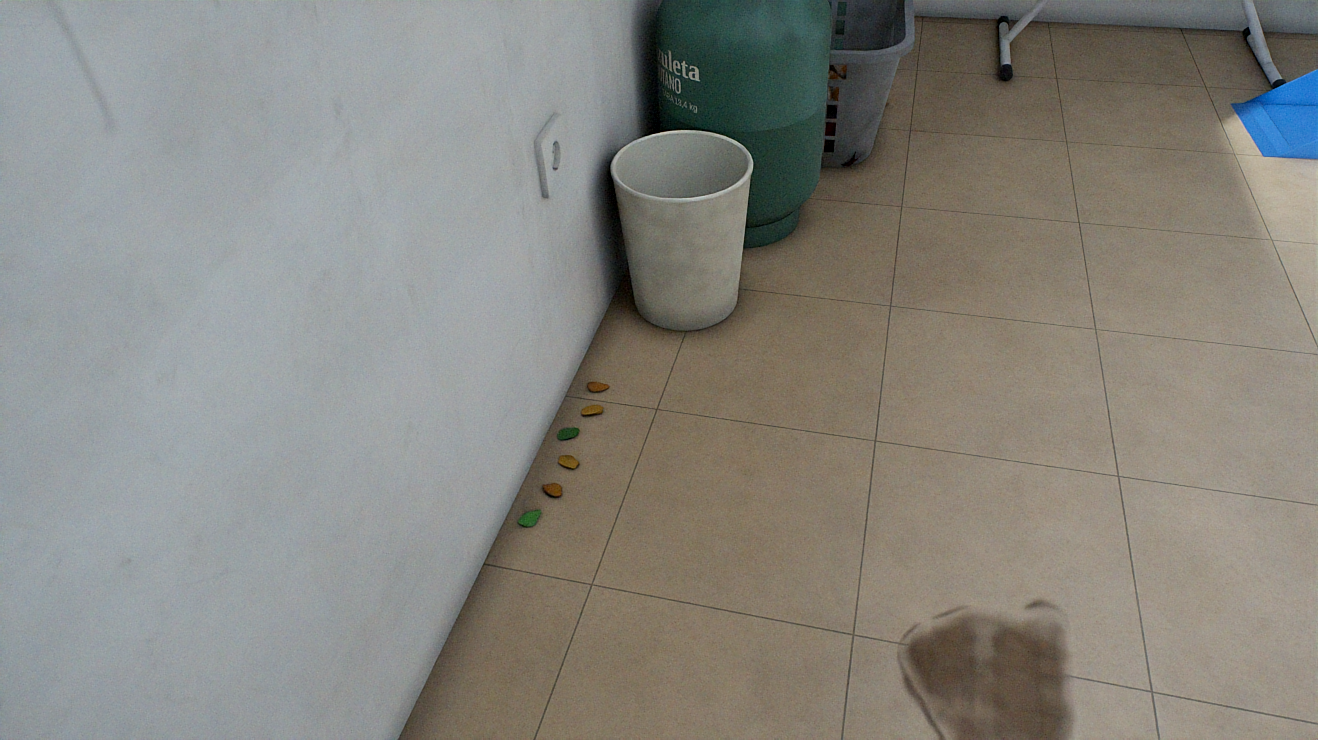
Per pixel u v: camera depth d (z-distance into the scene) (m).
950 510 1.213
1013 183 1.833
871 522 1.204
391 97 0.820
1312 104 2.014
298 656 0.795
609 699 1.031
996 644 1.061
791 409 1.372
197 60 0.589
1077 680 1.023
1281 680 1.012
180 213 0.593
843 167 1.912
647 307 1.519
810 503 1.233
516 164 1.113
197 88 0.592
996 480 1.249
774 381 1.421
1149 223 1.703
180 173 0.588
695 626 1.098
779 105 1.485
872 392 1.392
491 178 1.049
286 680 0.782
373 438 0.869
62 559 0.539
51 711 0.546
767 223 1.673
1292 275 1.563
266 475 0.717
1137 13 2.383
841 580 1.138
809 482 1.261
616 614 1.115
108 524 0.569
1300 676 1.014
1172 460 1.261
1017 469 1.262
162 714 0.639
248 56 0.634
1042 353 1.441
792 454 1.302
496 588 1.152
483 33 0.980
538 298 1.248
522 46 1.084
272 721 0.770
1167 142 1.929
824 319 1.531
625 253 1.646
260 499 0.714
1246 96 2.071
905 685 1.028
